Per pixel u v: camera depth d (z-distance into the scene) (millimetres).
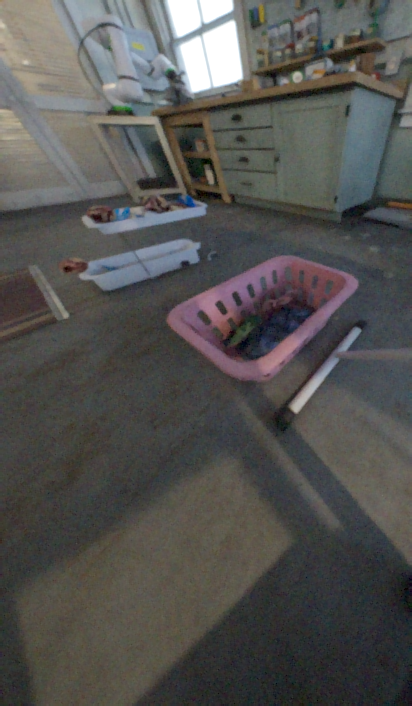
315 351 571
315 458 377
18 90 1630
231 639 240
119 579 275
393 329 634
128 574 278
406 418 429
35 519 320
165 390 486
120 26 1380
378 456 378
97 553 292
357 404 454
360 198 1584
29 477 361
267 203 1810
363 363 538
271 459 377
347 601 259
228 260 1027
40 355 573
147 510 326
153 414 443
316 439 401
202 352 361
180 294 798
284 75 1421
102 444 399
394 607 255
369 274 899
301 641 239
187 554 291
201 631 244
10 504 334
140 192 1970
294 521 314
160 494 341
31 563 286
